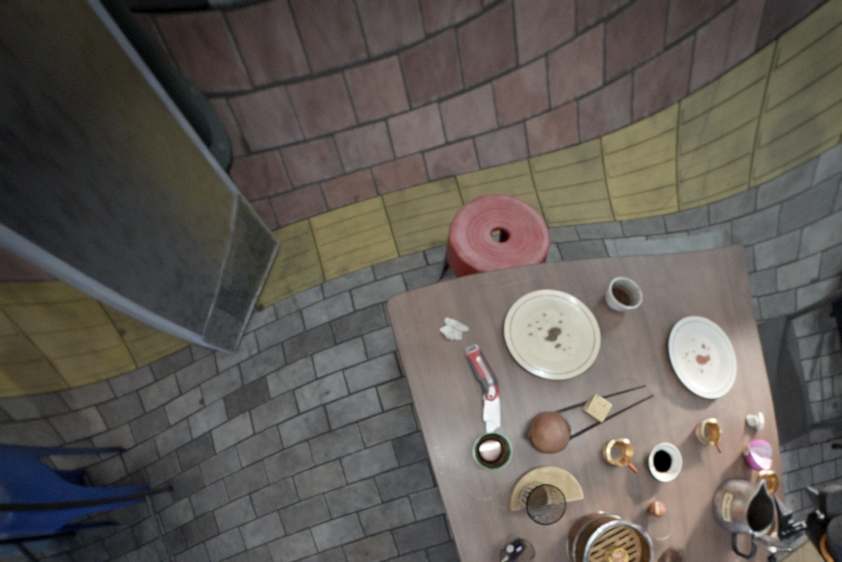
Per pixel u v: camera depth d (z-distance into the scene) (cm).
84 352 118.5
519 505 73.0
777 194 121.3
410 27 102.1
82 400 123.1
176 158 77.0
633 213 119.5
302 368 130.5
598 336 65.9
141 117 71.8
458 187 114.2
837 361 141.6
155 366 122.0
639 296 60.9
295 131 105.4
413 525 150.9
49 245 64.5
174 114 75.9
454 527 76.2
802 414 101.5
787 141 117.8
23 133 61.6
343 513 147.5
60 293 113.7
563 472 72.3
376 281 123.4
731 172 118.1
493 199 80.6
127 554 142.4
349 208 112.7
